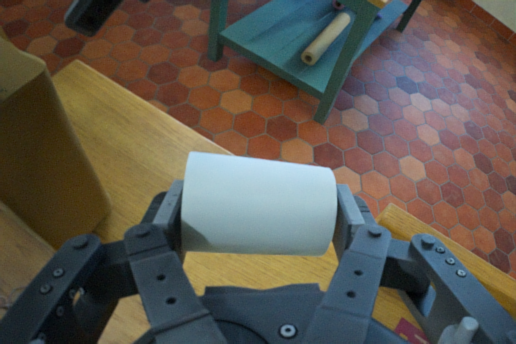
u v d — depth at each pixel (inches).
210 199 4.31
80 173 10.73
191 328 2.36
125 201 14.82
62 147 9.11
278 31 62.82
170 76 56.44
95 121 15.28
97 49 50.75
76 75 15.45
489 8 120.96
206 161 4.47
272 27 62.56
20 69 7.42
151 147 16.44
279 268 17.42
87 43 50.03
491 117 97.26
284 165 5.17
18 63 7.17
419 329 19.66
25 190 8.19
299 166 5.34
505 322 3.67
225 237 4.59
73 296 2.65
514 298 17.34
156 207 4.36
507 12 119.77
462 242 72.51
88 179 11.39
